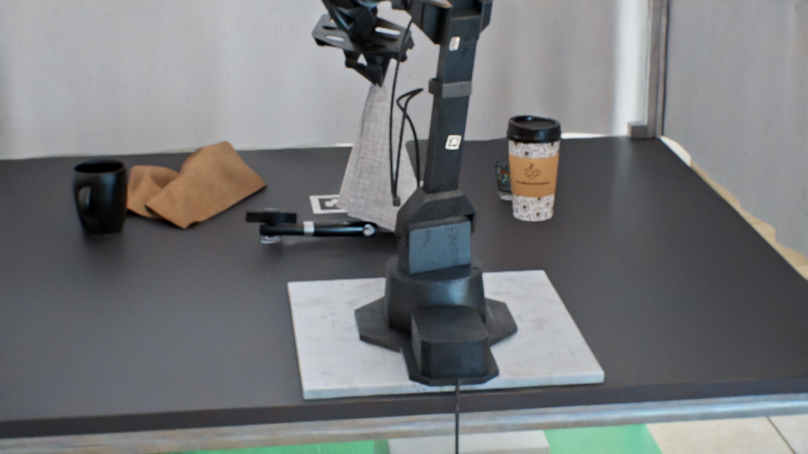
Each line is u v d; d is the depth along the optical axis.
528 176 2.506
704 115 2.773
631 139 2.993
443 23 1.887
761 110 2.489
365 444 3.089
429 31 1.896
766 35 2.449
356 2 2.148
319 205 2.619
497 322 2.066
